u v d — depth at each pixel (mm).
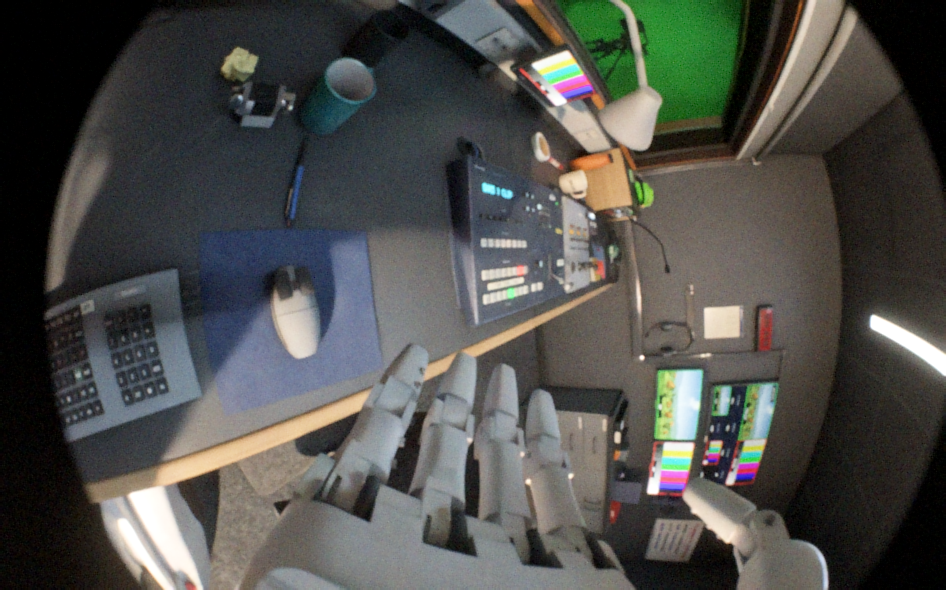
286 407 276
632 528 2139
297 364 296
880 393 438
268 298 269
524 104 898
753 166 1285
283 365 280
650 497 2021
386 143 424
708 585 1366
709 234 1577
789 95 493
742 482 1466
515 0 406
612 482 1847
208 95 152
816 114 529
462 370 111
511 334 725
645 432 2013
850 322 872
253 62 178
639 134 307
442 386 100
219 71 150
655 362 1919
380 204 419
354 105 277
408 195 469
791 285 1265
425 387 1403
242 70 168
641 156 1694
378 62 360
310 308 292
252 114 204
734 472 1516
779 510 1246
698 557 1711
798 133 781
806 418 1199
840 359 980
